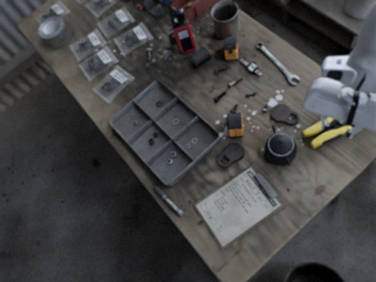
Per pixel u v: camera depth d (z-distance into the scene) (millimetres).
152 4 1415
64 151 2249
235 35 1266
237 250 963
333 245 1690
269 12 2350
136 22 1409
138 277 1820
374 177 1782
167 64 1286
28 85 2511
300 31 2227
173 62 1284
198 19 1346
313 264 1468
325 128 817
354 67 680
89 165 2166
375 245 1652
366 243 1664
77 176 2151
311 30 2212
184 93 1217
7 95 2454
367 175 1793
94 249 1933
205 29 1318
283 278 1676
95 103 1281
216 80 1211
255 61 1210
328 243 1698
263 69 1190
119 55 1354
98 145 2213
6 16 2079
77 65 1379
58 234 2016
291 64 1175
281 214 978
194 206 1036
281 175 1024
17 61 2237
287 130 1079
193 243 996
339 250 1676
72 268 1914
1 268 2002
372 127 759
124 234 1933
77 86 1333
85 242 1961
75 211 2054
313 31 2206
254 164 1052
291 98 1122
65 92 2456
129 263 1860
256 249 953
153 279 1800
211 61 1250
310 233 1734
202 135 1129
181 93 1219
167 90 1229
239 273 937
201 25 1331
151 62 1306
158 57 1309
